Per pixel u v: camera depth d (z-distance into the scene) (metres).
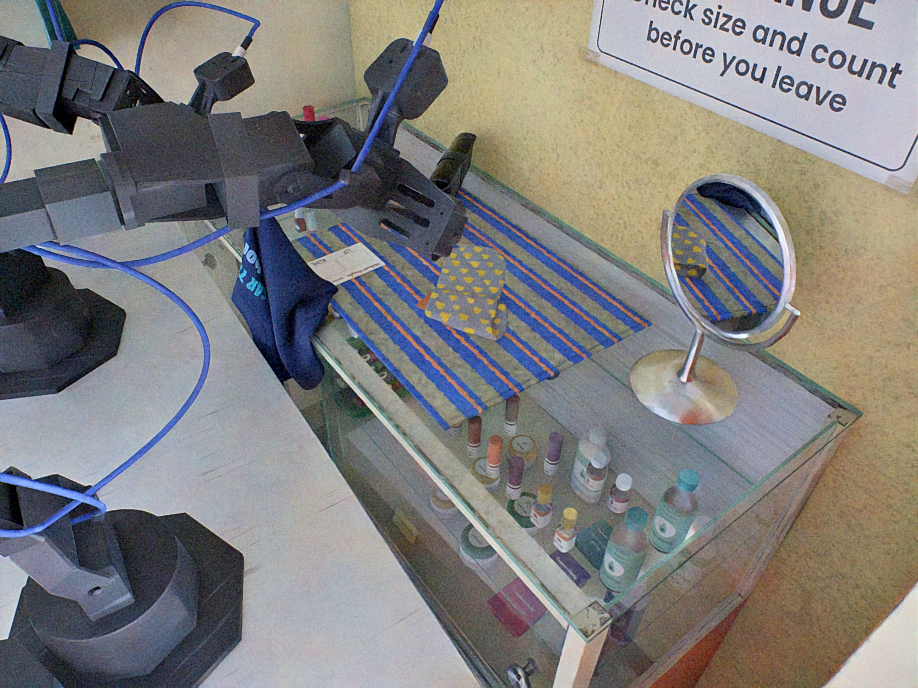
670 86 0.845
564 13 0.941
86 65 0.644
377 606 0.659
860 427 0.827
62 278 0.896
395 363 0.858
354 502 0.746
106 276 1.036
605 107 0.949
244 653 0.624
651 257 0.991
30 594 0.576
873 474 0.838
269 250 0.867
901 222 0.696
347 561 0.694
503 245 1.052
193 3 0.724
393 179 0.537
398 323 0.914
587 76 0.953
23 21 1.072
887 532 0.854
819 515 0.930
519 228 1.088
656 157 0.913
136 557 0.603
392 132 0.511
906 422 0.777
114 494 0.749
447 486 0.731
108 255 1.076
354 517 0.732
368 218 0.546
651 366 0.846
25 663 0.561
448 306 0.917
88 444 0.799
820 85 0.701
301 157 0.440
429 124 1.316
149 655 0.591
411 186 0.528
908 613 0.323
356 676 0.611
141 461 0.782
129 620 0.561
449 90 1.221
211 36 1.254
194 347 0.923
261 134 0.437
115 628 0.556
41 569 0.503
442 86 0.513
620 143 0.953
